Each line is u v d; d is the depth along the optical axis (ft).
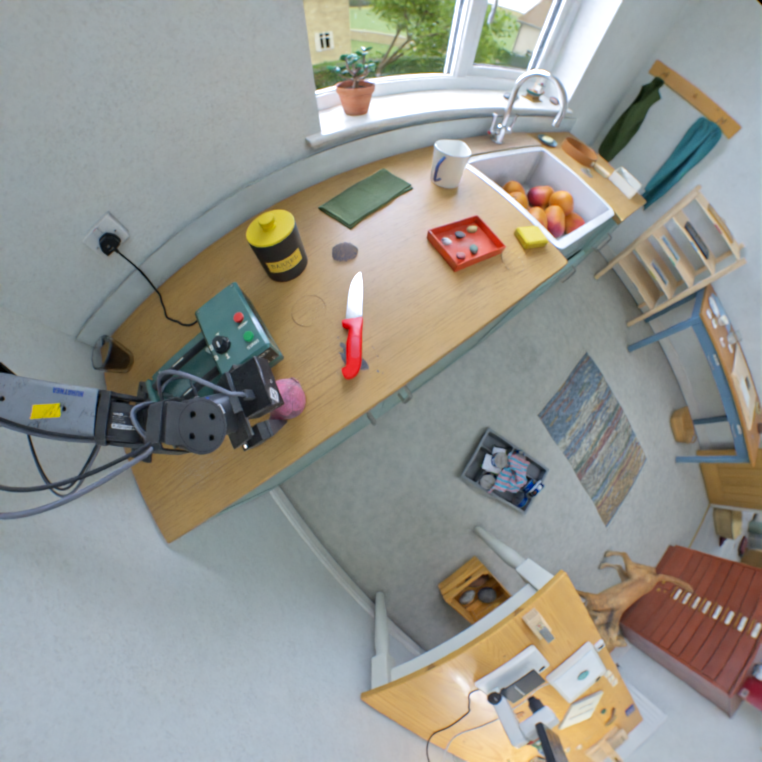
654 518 3.972
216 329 1.385
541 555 3.995
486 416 4.553
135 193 1.042
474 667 1.553
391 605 3.854
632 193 2.147
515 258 1.854
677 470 4.201
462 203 1.967
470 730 1.261
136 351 1.688
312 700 1.186
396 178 1.974
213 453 1.549
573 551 3.969
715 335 2.354
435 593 3.901
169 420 0.694
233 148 1.284
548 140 2.292
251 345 1.365
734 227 1.569
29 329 0.886
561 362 4.767
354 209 1.890
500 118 2.017
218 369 1.354
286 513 3.853
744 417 2.019
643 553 3.785
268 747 0.573
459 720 1.325
